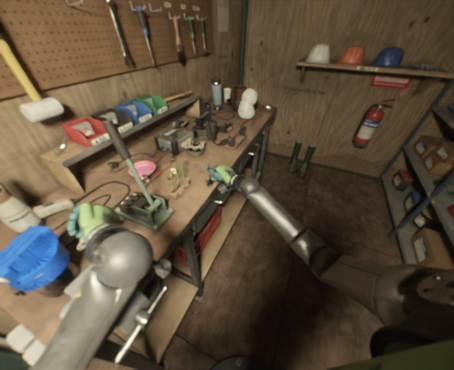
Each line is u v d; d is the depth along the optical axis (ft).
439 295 0.593
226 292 4.411
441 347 0.346
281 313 4.105
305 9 5.602
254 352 3.611
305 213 6.292
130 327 1.376
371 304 0.924
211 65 5.413
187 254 3.028
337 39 5.702
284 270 4.824
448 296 0.572
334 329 3.901
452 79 5.065
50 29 2.131
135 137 3.717
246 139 3.947
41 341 1.419
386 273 0.857
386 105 5.902
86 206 1.123
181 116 4.842
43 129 2.384
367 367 0.420
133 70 3.265
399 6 4.851
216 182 2.866
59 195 2.608
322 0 5.350
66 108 2.541
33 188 2.466
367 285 0.966
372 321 4.015
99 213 1.124
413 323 0.538
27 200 2.446
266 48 6.589
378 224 5.983
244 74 7.404
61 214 2.353
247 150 3.849
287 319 4.023
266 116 4.948
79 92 2.624
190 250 2.892
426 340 0.475
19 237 1.425
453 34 4.762
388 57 4.937
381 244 5.436
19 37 1.940
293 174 7.923
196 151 3.424
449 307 0.541
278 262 4.984
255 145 4.643
